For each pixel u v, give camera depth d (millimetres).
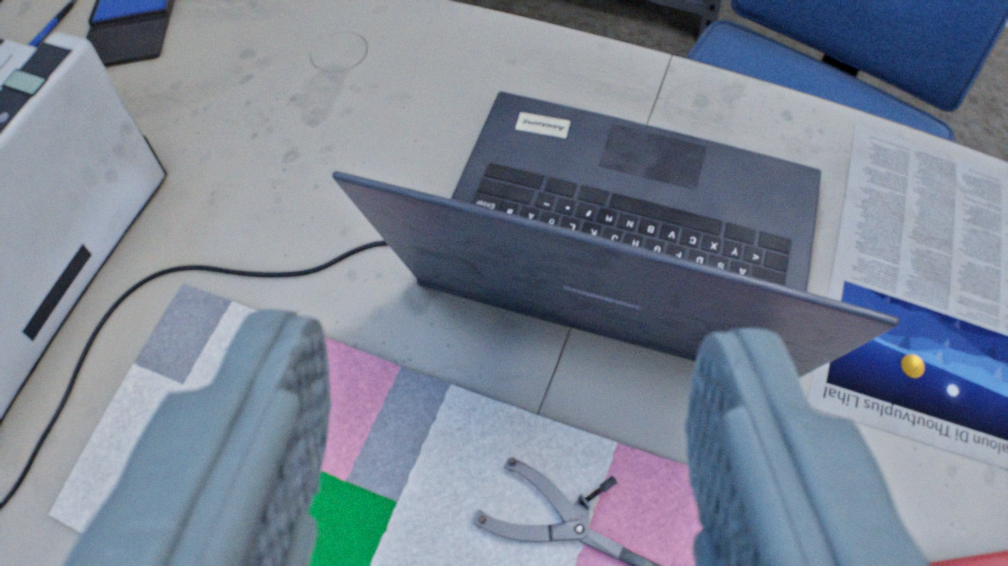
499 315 677
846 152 762
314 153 772
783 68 1219
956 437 607
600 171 731
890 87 1833
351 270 703
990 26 1014
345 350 659
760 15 1252
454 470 606
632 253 424
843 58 1221
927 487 588
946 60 1100
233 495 80
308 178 756
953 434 609
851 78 1221
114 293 696
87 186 647
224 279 701
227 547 74
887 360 646
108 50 861
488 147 748
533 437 618
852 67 1284
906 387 632
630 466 604
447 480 602
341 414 631
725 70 821
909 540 75
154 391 642
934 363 642
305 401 110
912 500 583
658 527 580
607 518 584
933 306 671
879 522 78
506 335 667
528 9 1976
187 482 80
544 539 565
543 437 618
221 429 88
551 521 584
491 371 651
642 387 641
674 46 1901
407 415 630
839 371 642
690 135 753
